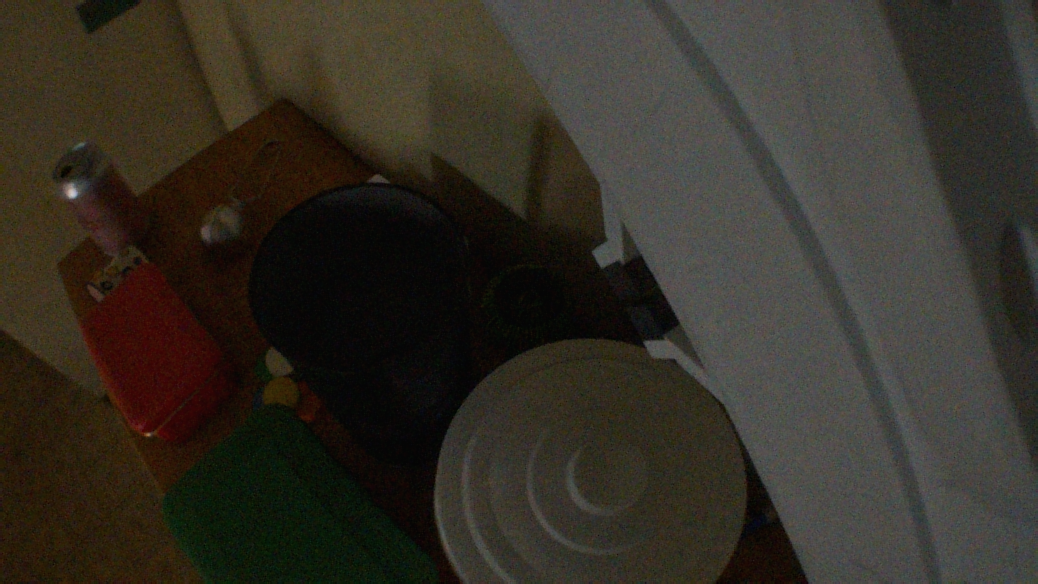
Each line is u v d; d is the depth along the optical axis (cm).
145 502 100.3
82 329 33.0
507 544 22.0
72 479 99.0
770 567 33.6
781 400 6.2
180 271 44.1
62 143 67.5
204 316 41.8
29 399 108.0
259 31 51.0
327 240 27.1
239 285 43.8
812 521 6.7
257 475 27.0
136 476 103.4
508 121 31.6
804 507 6.8
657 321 11.4
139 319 34.1
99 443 105.9
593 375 26.8
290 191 50.0
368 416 25.0
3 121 54.3
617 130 6.7
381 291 33.5
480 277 46.0
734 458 25.4
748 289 5.8
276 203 49.1
